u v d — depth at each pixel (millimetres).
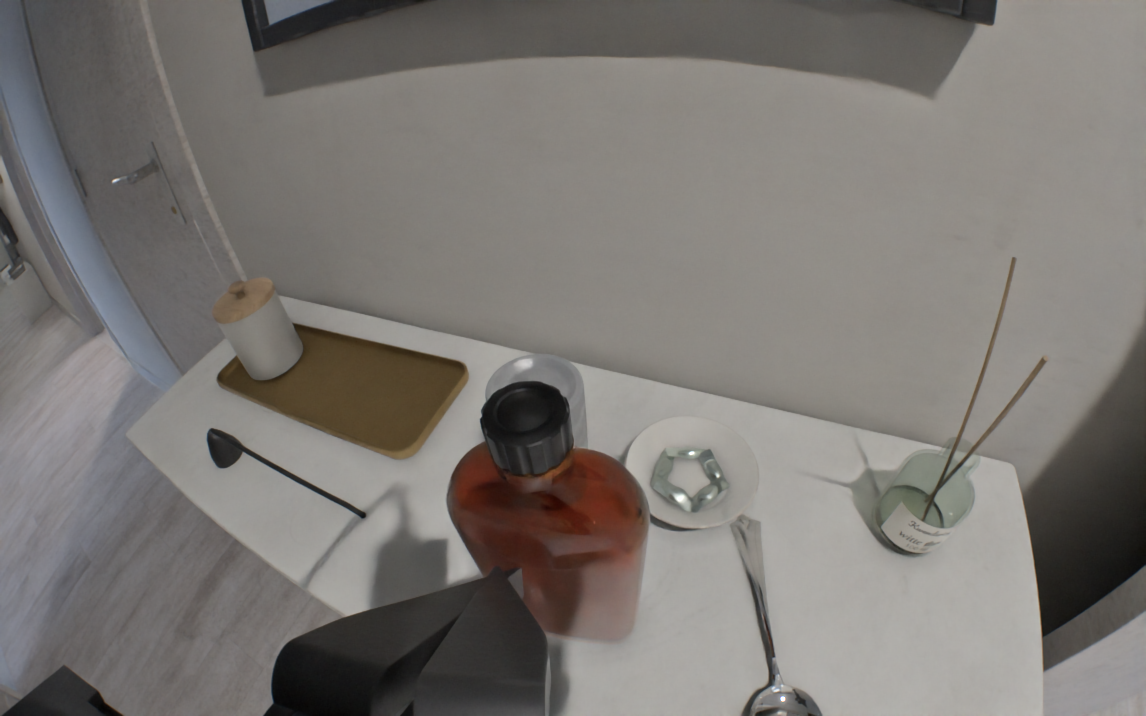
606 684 266
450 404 454
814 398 422
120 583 1017
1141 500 298
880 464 372
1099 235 211
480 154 387
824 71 247
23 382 1889
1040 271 253
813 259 336
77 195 844
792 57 249
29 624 802
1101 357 258
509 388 169
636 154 338
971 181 245
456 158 398
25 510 1163
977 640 243
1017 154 217
